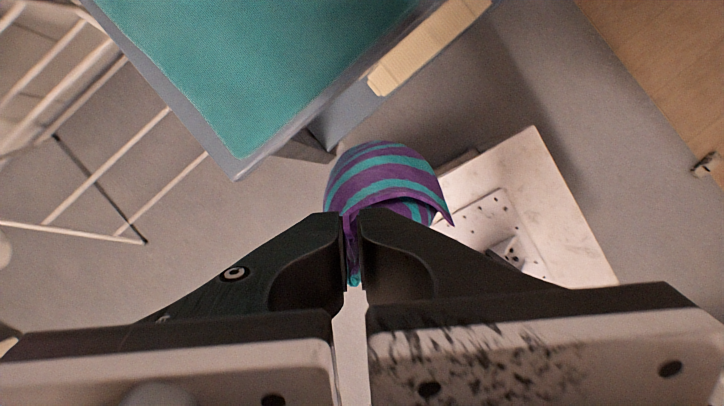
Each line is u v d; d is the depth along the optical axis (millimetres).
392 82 999
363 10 412
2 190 1351
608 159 1215
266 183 1290
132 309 1363
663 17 1166
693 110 1185
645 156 1207
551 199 777
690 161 1200
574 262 786
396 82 998
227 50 429
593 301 51
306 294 94
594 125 1208
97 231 1343
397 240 95
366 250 99
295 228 107
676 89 1183
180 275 1340
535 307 51
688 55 1171
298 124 470
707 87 1177
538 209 781
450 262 82
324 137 1025
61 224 1349
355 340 1323
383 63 996
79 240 1351
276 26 428
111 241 1344
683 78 1178
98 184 1327
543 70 1202
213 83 433
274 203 1295
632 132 1203
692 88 1180
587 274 787
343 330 1322
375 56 457
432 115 1235
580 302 51
